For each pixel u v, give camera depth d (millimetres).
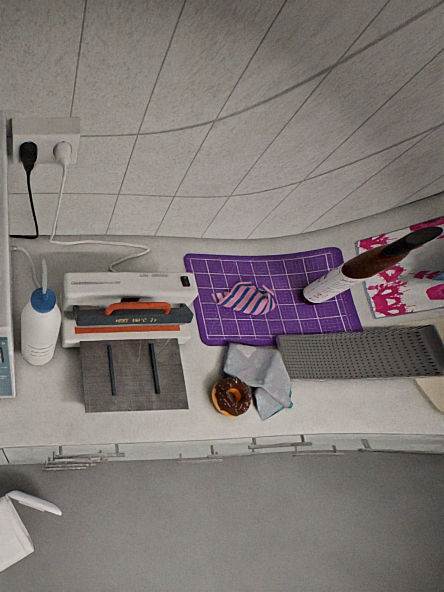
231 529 1626
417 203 985
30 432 814
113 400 787
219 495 1667
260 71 645
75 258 939
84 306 817
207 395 847
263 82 657
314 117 728
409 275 937
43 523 1617
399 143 834
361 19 654
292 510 1653
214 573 1572
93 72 588
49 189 799
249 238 972
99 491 1660
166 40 584
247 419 834
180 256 951
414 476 1716
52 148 650
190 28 584
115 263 931
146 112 641
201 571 1574
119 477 1679
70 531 1611
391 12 664
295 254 961
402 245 786
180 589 1552
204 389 851
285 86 673
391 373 865
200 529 1624
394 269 943
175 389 798
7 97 604
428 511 1679
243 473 1697
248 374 850
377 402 853
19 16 546
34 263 932
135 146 693
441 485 1710
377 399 855
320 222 957
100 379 800
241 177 785
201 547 1603
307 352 879
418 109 791
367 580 1593
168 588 1553
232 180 788
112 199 833
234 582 1562
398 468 1723
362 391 860
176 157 721
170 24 575
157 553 1594
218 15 586
